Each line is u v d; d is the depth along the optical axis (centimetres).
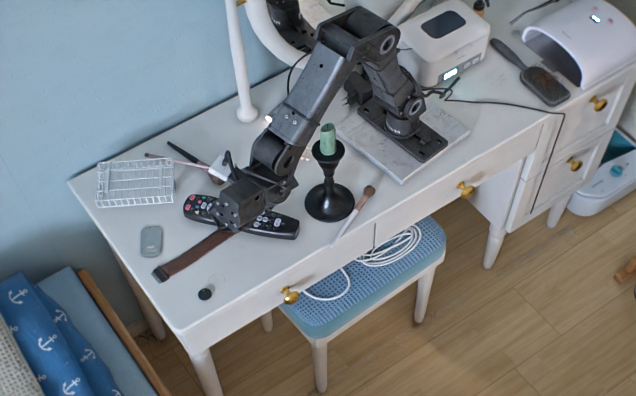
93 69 156.8
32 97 153.1
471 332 234.8
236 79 170.8
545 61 188.0
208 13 163.6
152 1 153.3
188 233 164.9
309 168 173.1
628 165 248.7
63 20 144.8
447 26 179.8
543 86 182.4
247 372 229.3
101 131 170.0
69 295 183.8
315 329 188.3
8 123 154.2
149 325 226.6
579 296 240.5
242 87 172.0
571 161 206.9
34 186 170.2
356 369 229.3
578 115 192.8
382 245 196.1
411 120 167.1
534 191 212.1
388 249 194.7
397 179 170.0
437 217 255.8
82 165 174.0
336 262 171.8
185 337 156.9
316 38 137.1
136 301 224.8
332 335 195.1
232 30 158.5
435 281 243.8
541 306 238.9
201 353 173.4
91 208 168.5
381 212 167.0
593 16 184.4
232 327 165.5
